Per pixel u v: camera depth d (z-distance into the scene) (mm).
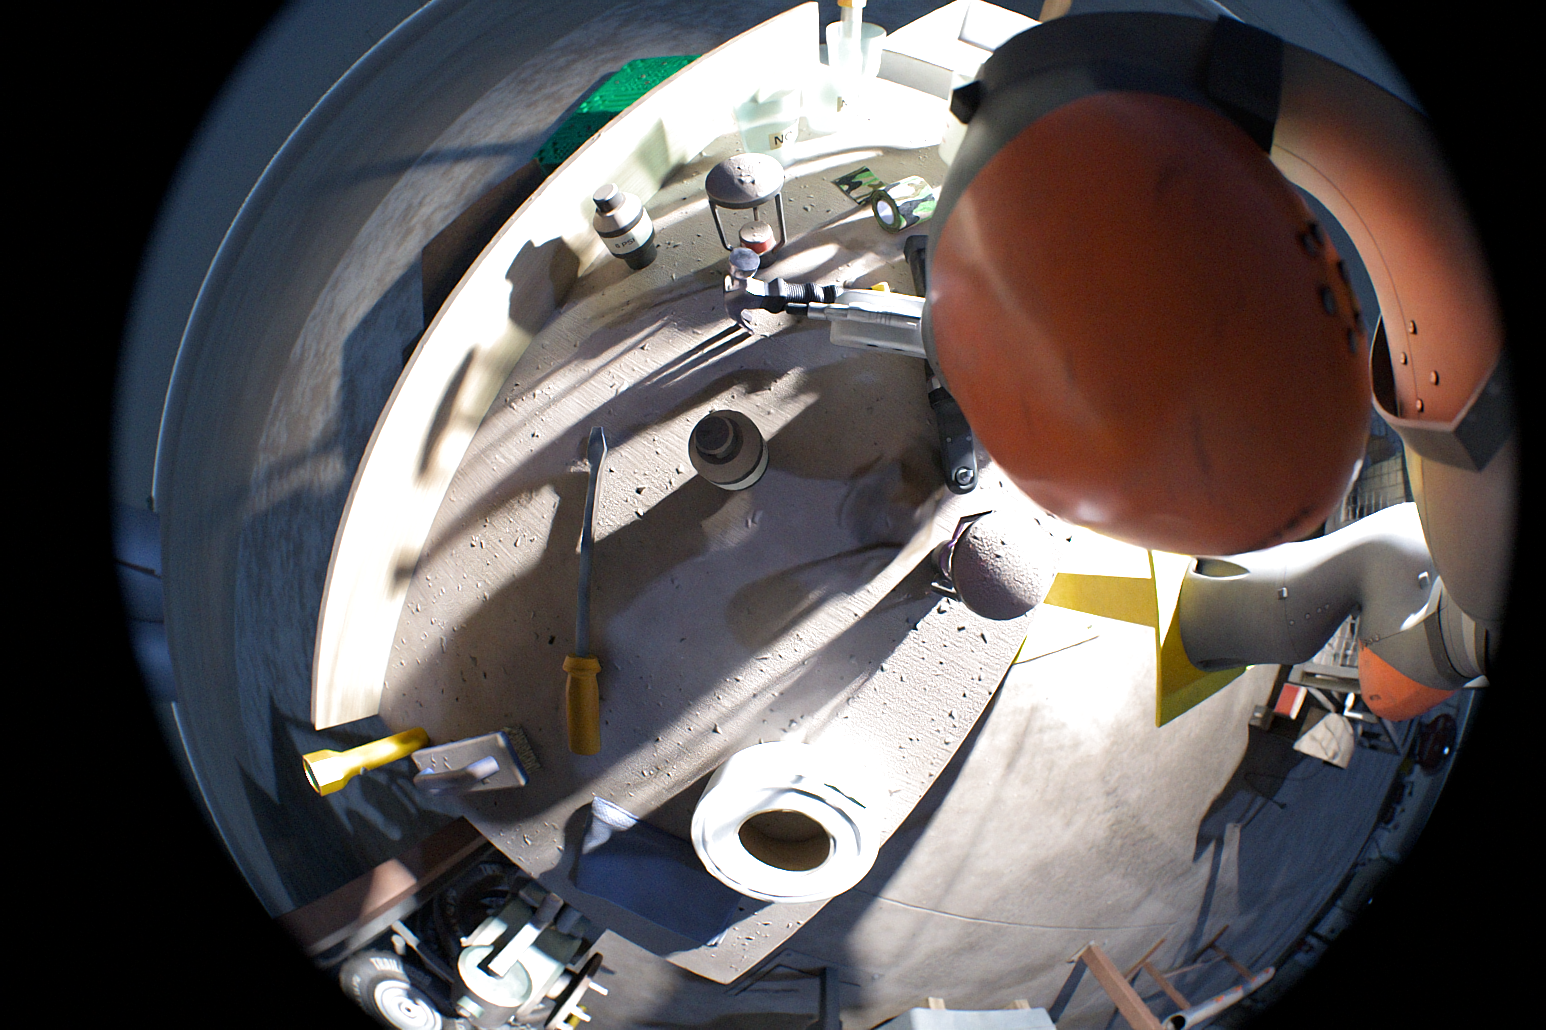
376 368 1426
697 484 357
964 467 329
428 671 319
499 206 1027
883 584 338
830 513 350
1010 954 837
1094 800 1010
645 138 354
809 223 410
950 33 682
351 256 1680
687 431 366
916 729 312
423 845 401
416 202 1704
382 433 251
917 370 374
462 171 1716
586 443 366
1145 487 54
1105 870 918
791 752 292
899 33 526
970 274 83
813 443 362
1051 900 907
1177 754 1016
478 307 301
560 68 1947
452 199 1654
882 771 304
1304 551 274
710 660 327
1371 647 126
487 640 328
